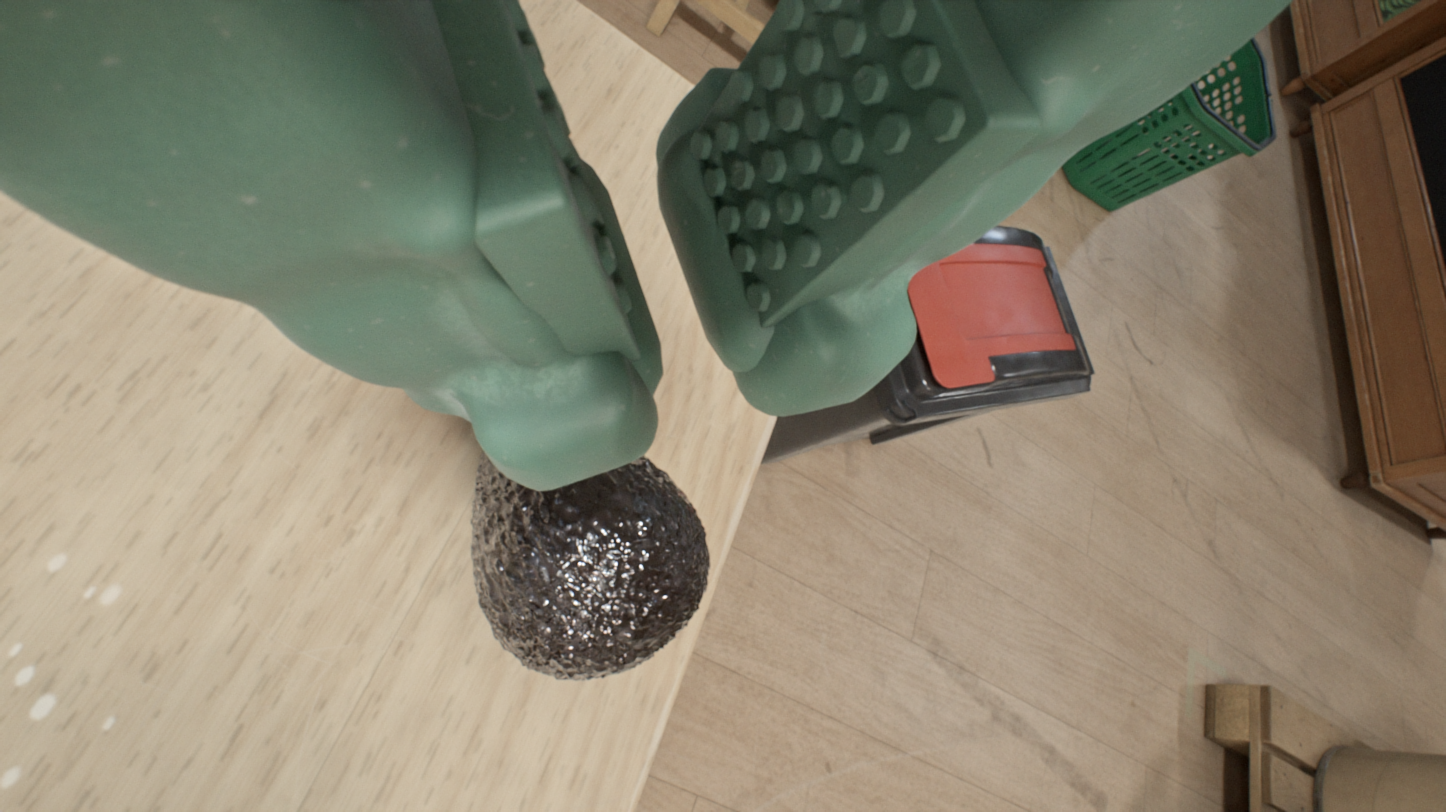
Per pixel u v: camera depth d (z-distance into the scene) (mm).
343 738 226
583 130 333
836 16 56
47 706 197
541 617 203
